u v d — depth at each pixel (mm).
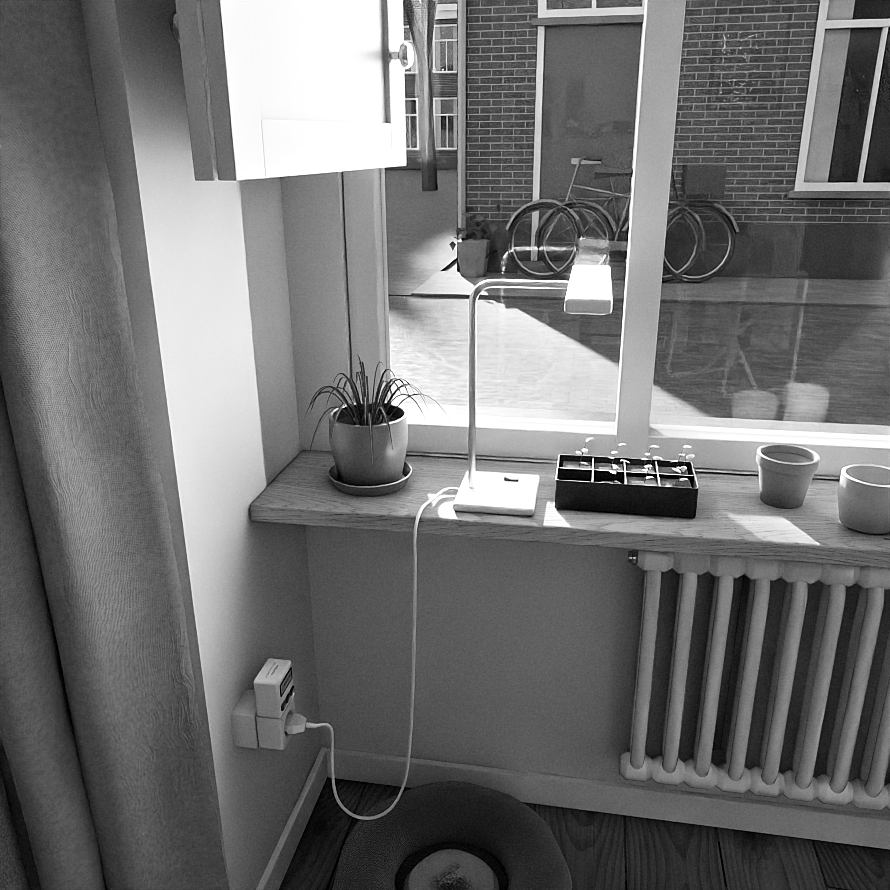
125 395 974
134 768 1112
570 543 1235
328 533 1593
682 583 1409
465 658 1637
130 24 920
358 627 1656
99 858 1154
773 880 1538
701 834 1640
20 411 884
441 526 1263
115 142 941
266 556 1406
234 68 828
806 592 1370
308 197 1375
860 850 1602
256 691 1269
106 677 1037
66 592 968
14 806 1099
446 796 1589
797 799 1518
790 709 1549
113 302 936
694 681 1564
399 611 1626
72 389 928
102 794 1094
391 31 1184
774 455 1322
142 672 1082
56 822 1066
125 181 955
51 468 917
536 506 1296
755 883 1532
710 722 1481
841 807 1603
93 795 1102
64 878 1097
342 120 1084
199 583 1163
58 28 830
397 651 1660
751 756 1599
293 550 1537
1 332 850
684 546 1205
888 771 1558
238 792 1344
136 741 1103
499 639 1608
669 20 1206
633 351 1381
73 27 838
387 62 1190
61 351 904
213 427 1179
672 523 1237
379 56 1173
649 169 1280
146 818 1154
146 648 1077
